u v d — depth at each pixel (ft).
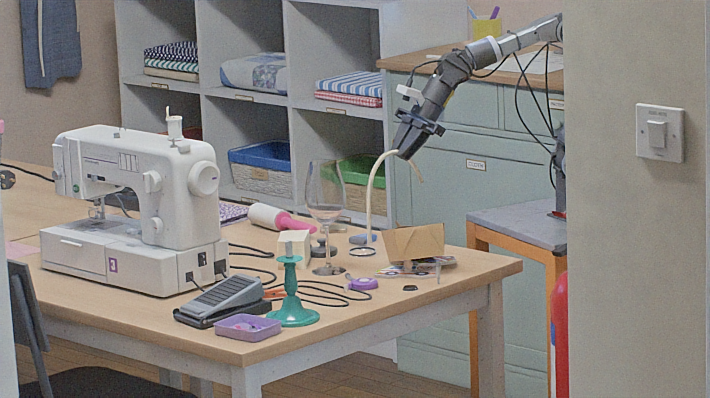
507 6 19.426
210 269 13.666
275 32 21.447
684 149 10.532
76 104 22.663
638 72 10.635
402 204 19.022
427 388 18.972
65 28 22.197
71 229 14.166
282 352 12.500
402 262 14.074
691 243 10.620
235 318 12.786
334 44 20.313
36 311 13.198
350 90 19.686
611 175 10.893
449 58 14.130
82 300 13.500
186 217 13.452
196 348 12.545
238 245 14.634
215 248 13.675
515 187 18.067
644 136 10.650
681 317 10.760
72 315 13.343
